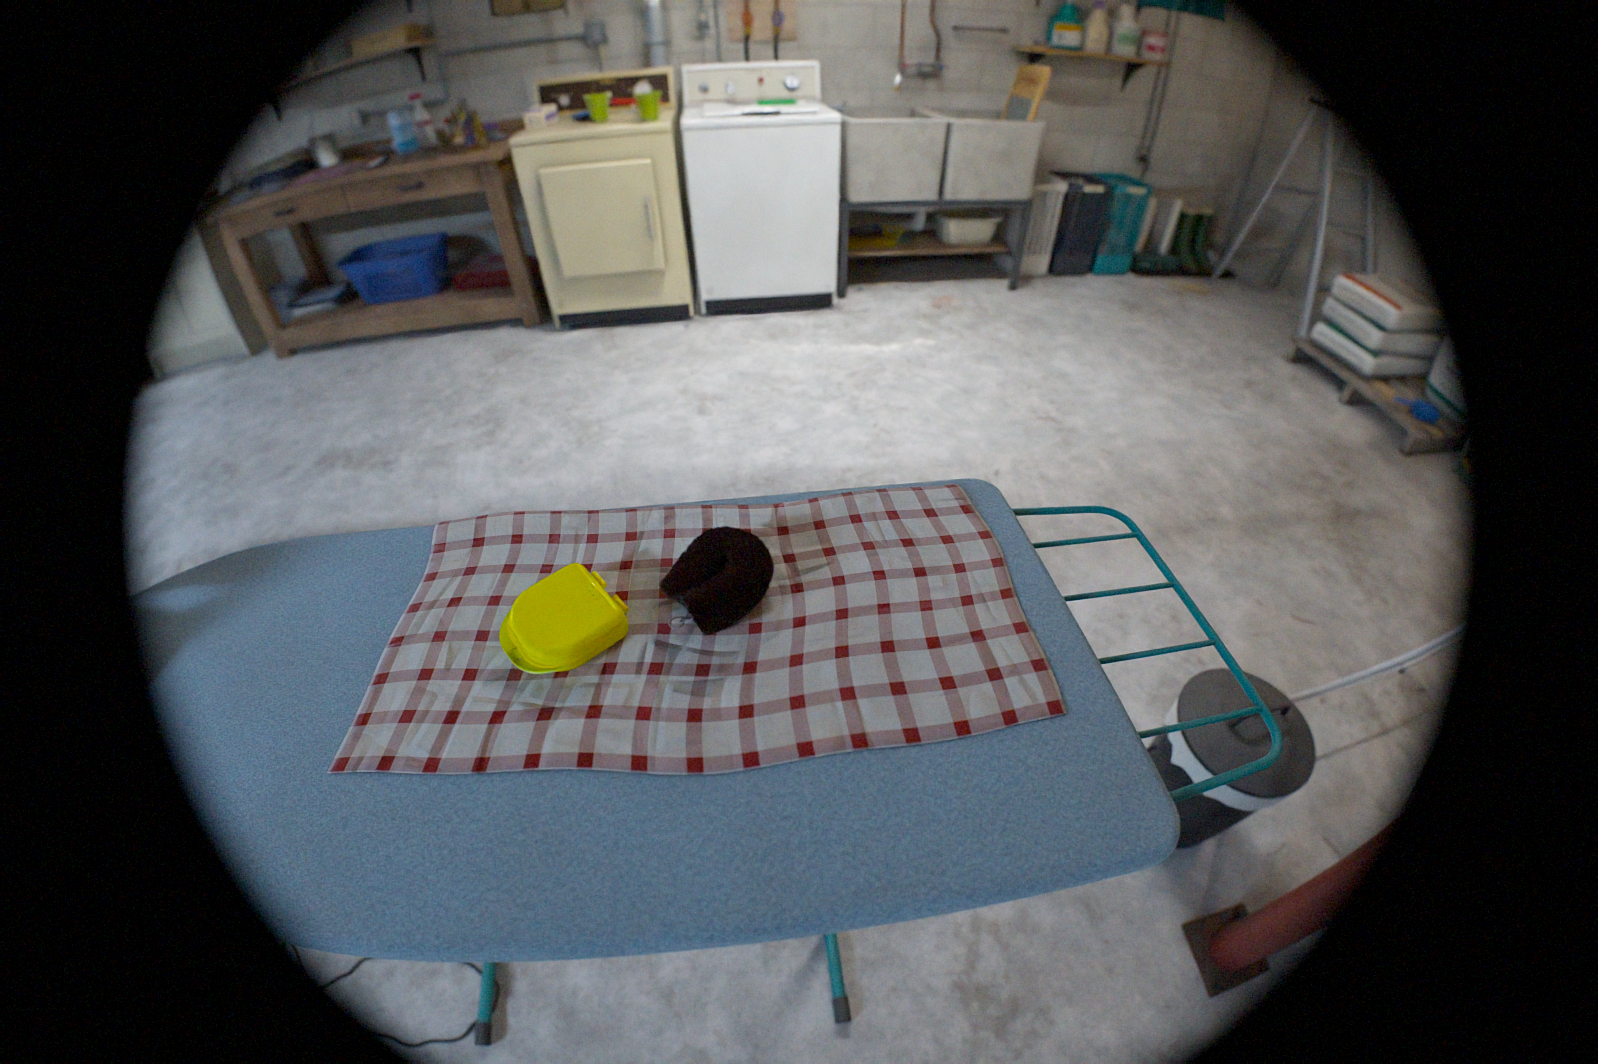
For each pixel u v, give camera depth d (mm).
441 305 2837
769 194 2598
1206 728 930
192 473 2099
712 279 2829
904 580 496
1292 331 2941
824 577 499
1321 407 2351
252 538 1804
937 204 2869
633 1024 899
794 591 487
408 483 2010
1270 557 1690
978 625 460
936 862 332
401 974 925
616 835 344
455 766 372
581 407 2360
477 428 2262
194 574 498
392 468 2079
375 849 329
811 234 2743
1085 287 3296
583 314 2854
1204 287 3311
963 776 371
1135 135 3251
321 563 512
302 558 517
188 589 483
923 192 2813
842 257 3000
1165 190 3495
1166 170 3410
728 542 477
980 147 2686
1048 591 487
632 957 981
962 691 416
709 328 2893
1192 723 413
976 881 323
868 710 406
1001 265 3478
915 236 3332
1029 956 970
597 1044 872
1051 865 328
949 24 2791
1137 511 1855
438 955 292
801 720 401
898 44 2838
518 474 2036
